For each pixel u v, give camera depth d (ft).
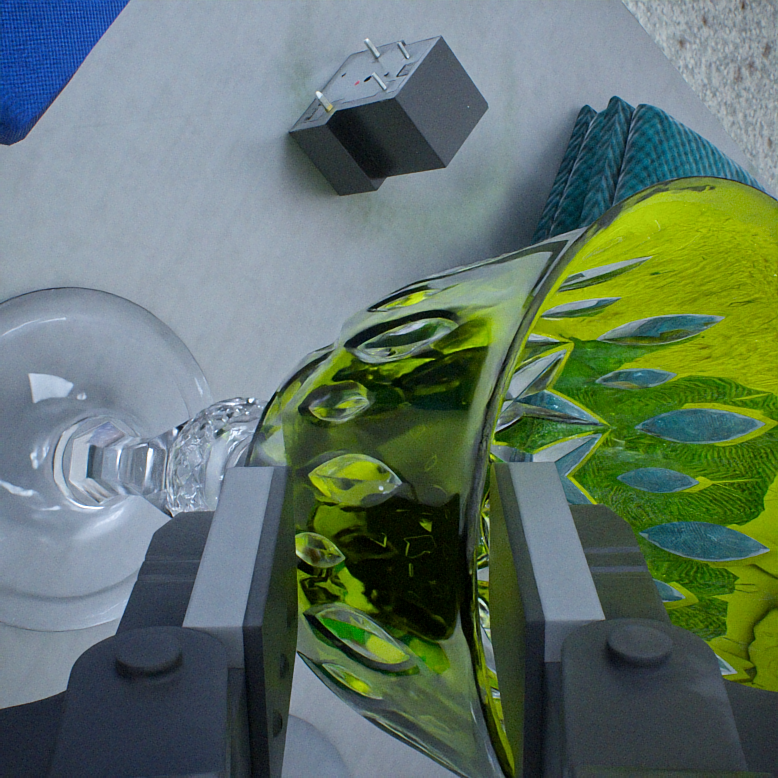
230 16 0.905
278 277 0.936
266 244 0.929
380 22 0.999
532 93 1.119
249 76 0.917
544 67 1.129
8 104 0.528
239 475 0.446
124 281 0.851
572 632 0.338
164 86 0.870
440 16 1.043
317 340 0.961
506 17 1.095
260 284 0.925
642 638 0.325
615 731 0.296
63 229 0.821
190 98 0.884
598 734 0.295
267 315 0.930
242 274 0.915
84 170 0.830
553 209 1.121
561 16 1.143
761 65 1.597
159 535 0.432
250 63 0.917
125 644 0.326
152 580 0.405
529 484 0.435
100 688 0.316
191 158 0.885
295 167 0.945
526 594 0.364
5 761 0.315
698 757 0.287
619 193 1.012
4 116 0.530
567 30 1.149
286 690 0.427
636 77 1.217
